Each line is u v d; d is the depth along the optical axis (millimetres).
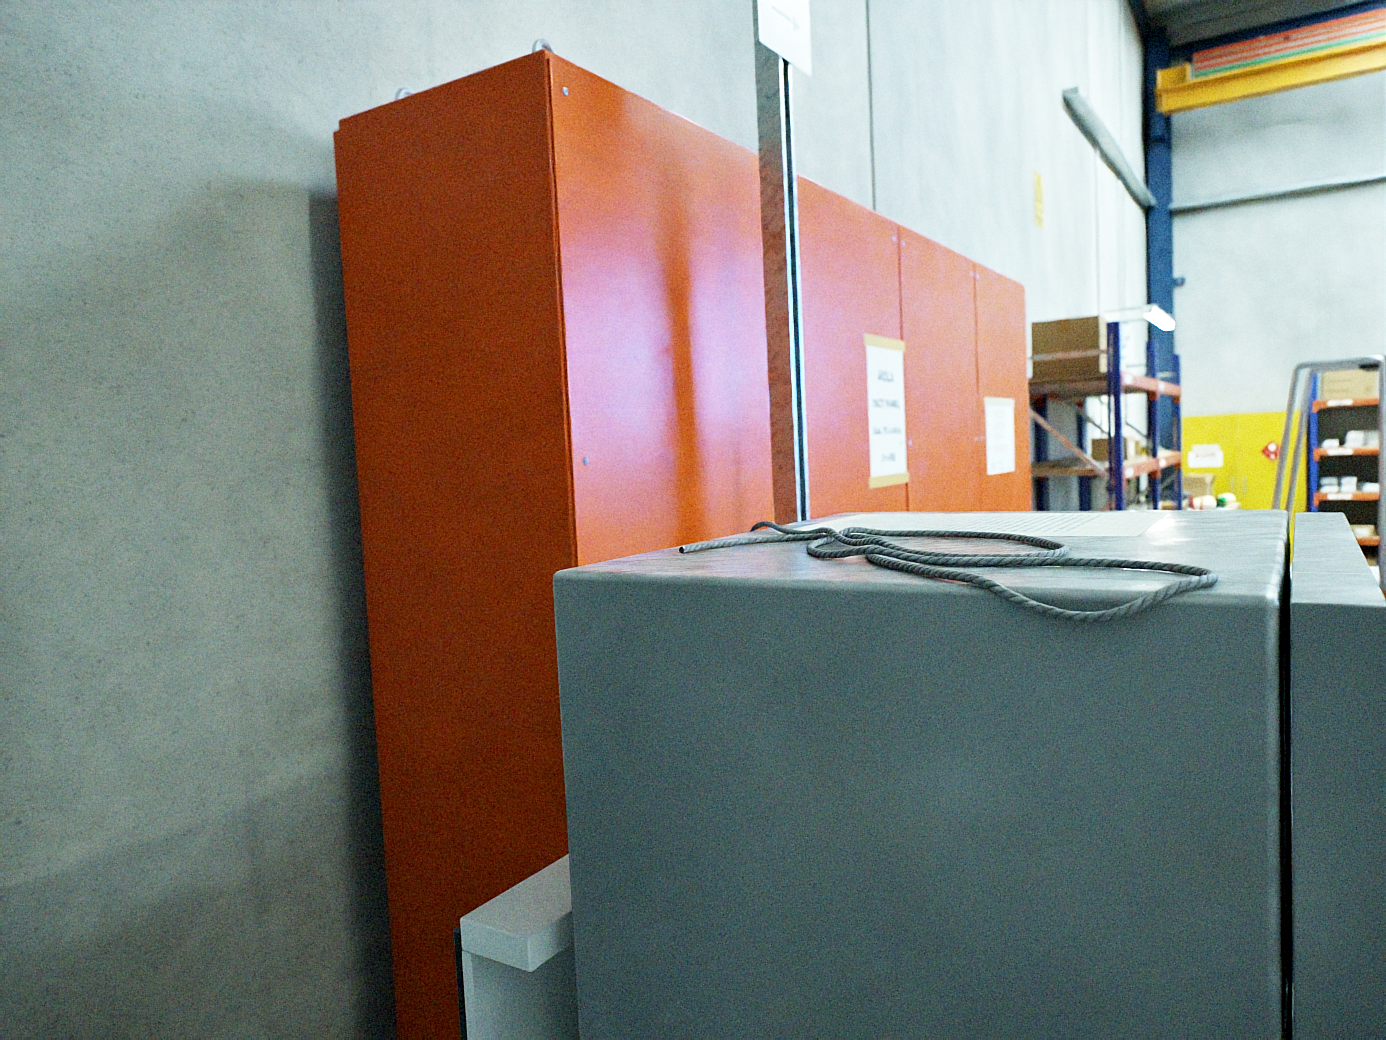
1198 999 458
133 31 1193
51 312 1113
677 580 599
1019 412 3093
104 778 1160
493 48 1727
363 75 1486
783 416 1458
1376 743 414
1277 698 432
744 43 2510
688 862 611
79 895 1136
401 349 1331
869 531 767
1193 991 459
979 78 4362
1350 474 8565
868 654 534
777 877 577
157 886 1214
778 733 568
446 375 1289
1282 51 8322
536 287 1193
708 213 1468
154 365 1213
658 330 1352
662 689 611
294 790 1379
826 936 563
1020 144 5000
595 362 1231
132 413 1190
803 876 567
